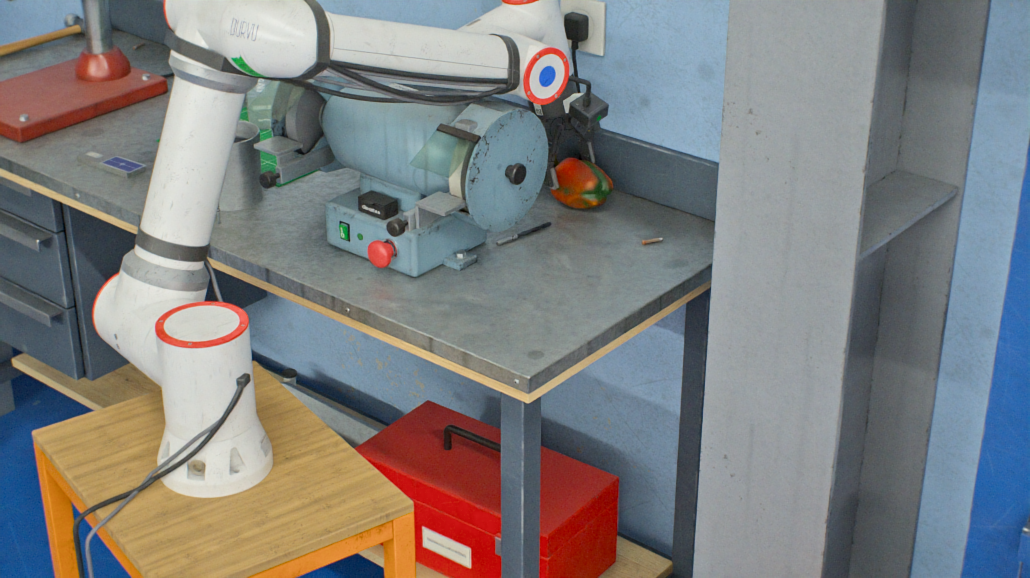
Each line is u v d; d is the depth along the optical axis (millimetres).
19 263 2841
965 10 2038
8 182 2707
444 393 2997
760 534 2192
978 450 2274
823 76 1871
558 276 2256
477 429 2723
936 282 2207
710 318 2114
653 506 2741
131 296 2077
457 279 2249
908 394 2303
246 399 2035
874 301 2260
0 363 3304
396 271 2271
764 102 1937
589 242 2353
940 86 2098
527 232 2374
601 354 2131
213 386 1991
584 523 2541
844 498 2391
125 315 2084
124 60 2906
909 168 2171
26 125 2697
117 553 1995
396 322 2140
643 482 2737
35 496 3176
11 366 3294
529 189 2220
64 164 2620
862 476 2410
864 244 1977
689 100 2386
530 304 2181
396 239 2241
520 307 2174
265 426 2193
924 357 2263
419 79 2034
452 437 2701
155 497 2044
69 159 2639
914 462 2339
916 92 2124
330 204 2312
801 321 2018
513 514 2201
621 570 2653
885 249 2237
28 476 3238
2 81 2884
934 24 2073
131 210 2460
